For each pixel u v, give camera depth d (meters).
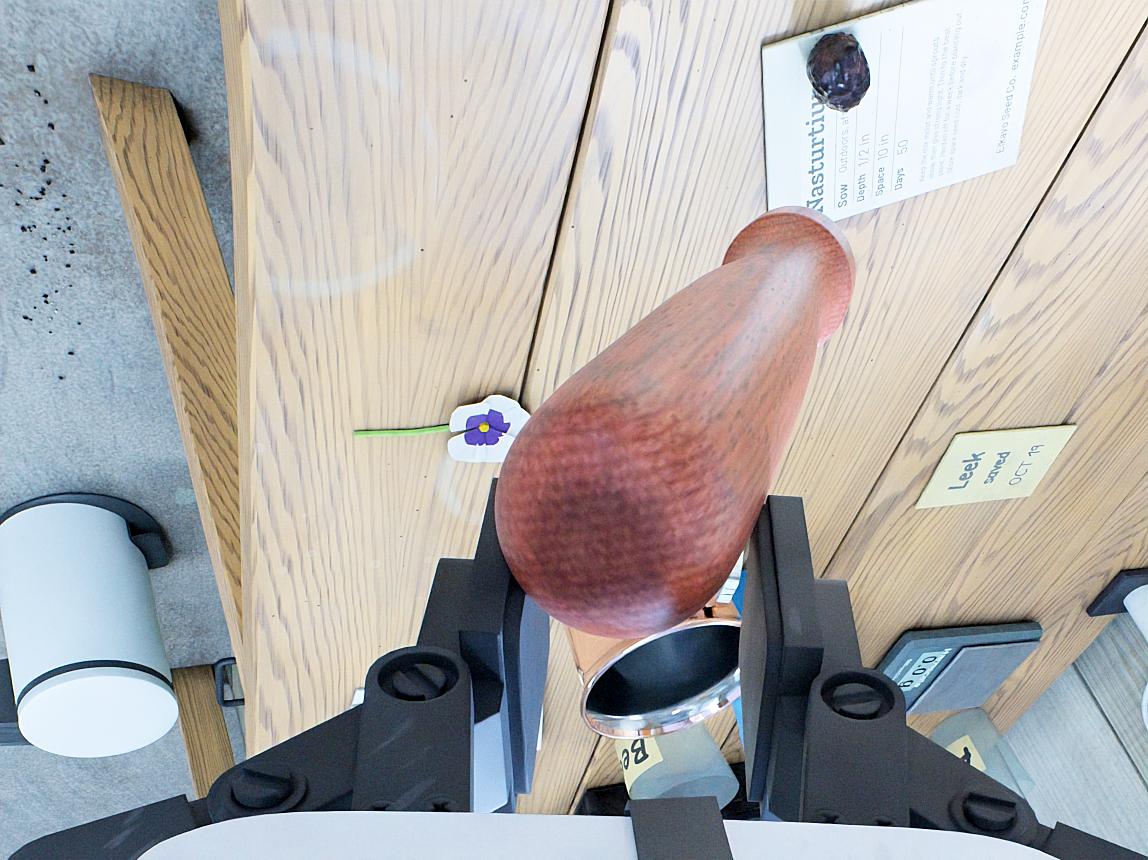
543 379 0.500
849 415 0.600
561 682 0.720
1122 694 1.001
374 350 0.453
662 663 0.627
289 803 0.126
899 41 0.418
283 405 0.459
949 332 0.574
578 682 0.728
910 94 0.440
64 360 1.244
